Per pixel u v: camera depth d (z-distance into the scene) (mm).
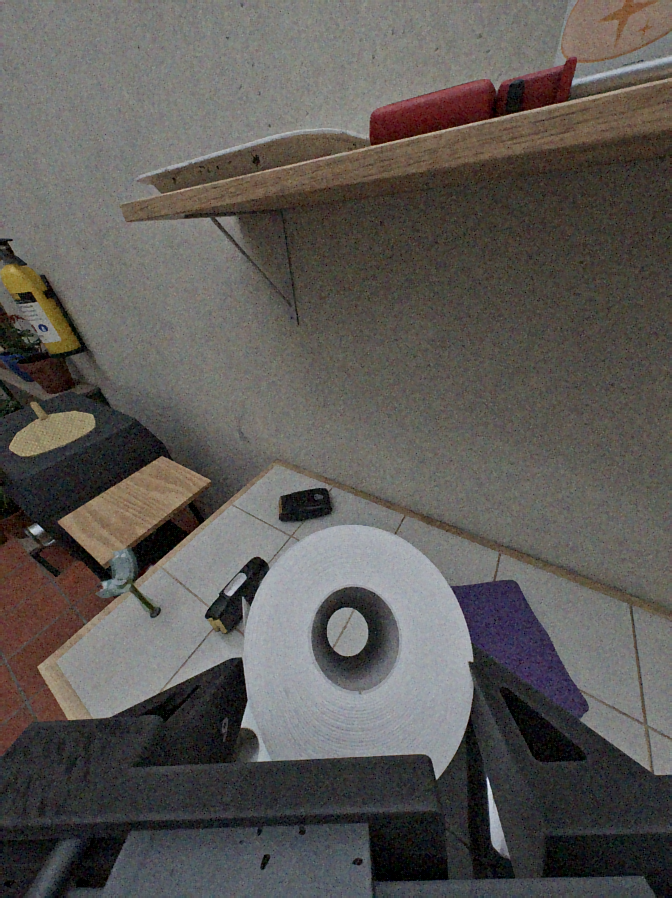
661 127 150
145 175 353
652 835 57
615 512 460
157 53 452
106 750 59
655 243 297
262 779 52
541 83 183
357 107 362
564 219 321
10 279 1004
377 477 711
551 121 167
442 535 639
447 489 615
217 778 53
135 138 556
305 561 112
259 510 739
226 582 594
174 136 512
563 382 403
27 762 59
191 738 74
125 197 653
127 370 1151
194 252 633
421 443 587
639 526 452
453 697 90
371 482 733
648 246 300
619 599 512
